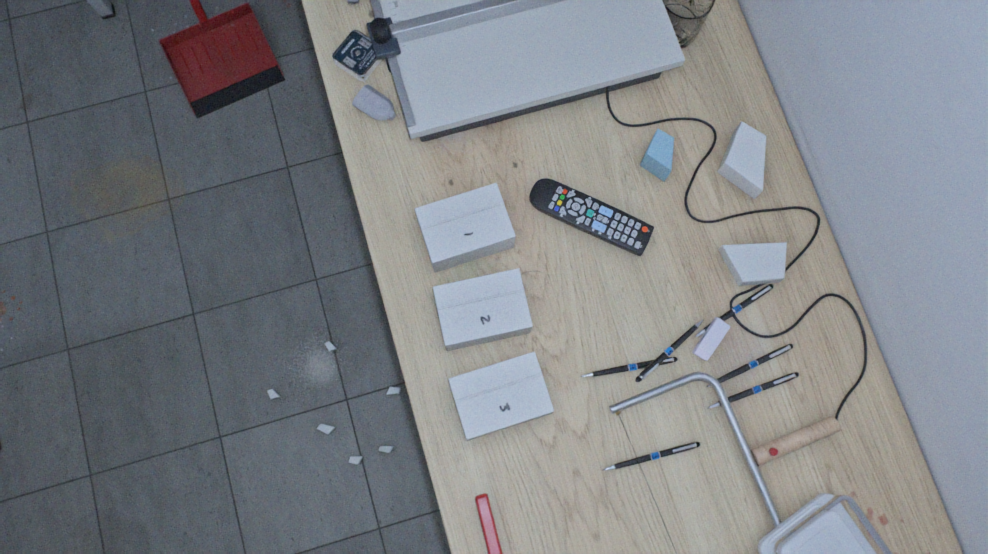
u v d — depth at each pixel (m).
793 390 1.121
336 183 2.001
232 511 1.817
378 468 1.843
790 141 1.207
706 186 1.189
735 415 1.112
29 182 1.989
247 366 1.892
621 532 1.074
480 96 1.110
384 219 1.169
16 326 1.906
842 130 1.083
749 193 1.180
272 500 1.823
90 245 1.954
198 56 2.071
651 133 1.207
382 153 1.193
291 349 1.903
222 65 2.065
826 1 1.036
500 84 1.115
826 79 1.087
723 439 1.104
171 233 1.964
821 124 1.131
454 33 1.132
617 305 1.145
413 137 1.109
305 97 2.053
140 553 1.793
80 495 1.819
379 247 1.159
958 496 1.057
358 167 1.187
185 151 2.014
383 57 1.108
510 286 1.088
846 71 1.036
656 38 1.135
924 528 1.081
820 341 1.138
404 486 1.835
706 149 1.202
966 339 0.949
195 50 2.075
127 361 1.891
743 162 1.156
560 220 1.160
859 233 1.114
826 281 1.158
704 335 1.123
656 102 1.219
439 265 1.118
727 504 1.084
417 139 1.199
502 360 1.124
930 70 0.880
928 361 1.038
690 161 1.197
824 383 1.124
